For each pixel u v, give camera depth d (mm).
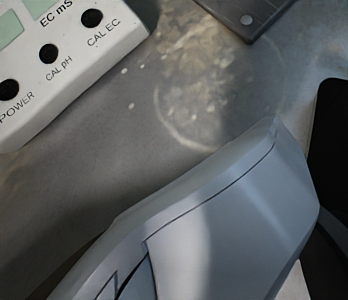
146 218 59
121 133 244
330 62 259
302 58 265
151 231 58
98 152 235
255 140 71
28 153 238
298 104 241
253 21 282
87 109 260
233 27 282
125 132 244
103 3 276
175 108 252
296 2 303
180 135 238
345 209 160
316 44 272
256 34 274
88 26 263
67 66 249
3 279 200
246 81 259
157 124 246
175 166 223
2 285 199
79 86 257
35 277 195
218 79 263
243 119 239
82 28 264
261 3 294
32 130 235
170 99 258
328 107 202
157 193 72
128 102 261
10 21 253
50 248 200
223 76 264
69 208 209
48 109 239
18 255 203
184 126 242
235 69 267
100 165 227
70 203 211
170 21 310
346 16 286
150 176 219
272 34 284
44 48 249
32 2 264
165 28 305
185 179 70
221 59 275
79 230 200
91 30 264
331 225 65
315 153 185
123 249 57
